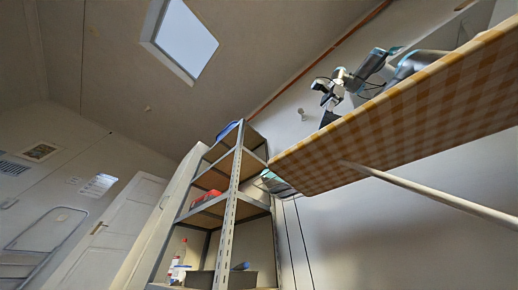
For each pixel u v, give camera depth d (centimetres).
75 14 139.2
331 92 51.0
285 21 146.1
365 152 40.4
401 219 46.0
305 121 117.2
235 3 135.8
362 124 32.8
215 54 167.9
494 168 37.7
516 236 30.6
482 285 30.4
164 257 94.0
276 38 157.3
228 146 151.2
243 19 145.0
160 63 174.4
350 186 63.8
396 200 49.5
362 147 38.8
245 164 115.1
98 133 242.5
